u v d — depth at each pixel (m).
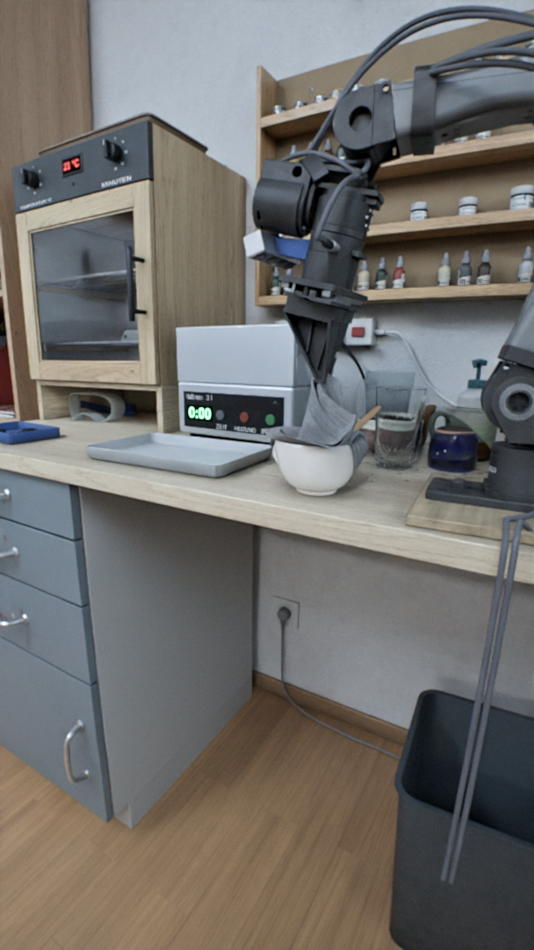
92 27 1.274
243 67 1.083
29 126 1.176
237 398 0.875
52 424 1.148
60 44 1.206
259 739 1.278
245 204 1.154
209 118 1.157
